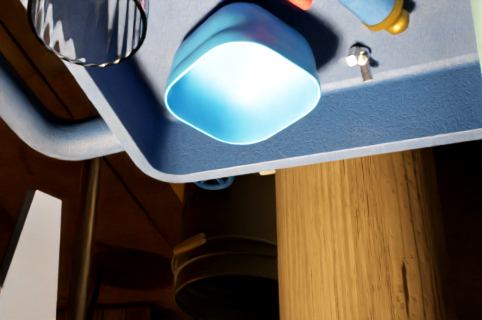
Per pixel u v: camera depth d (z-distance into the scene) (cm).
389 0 43.7
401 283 65.6
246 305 157.6
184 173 57.1
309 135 53.4
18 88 51.9
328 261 68.6
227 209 138.1
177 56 48.9
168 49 52.4
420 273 66.6
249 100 54.1
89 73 47.2
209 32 45.9
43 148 56.3
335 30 49.1
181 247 139.9
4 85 50.6
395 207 68.9
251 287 158.9
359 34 49.2
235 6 45.8
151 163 56.5
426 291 65.9
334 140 52.3
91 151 56.3
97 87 48.3
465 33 48.4
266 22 45.2
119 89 52.0
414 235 68.1
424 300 65.5
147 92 56.9
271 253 133.3
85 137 56.0
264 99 53.3
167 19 49.7
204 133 57.9
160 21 49.9
